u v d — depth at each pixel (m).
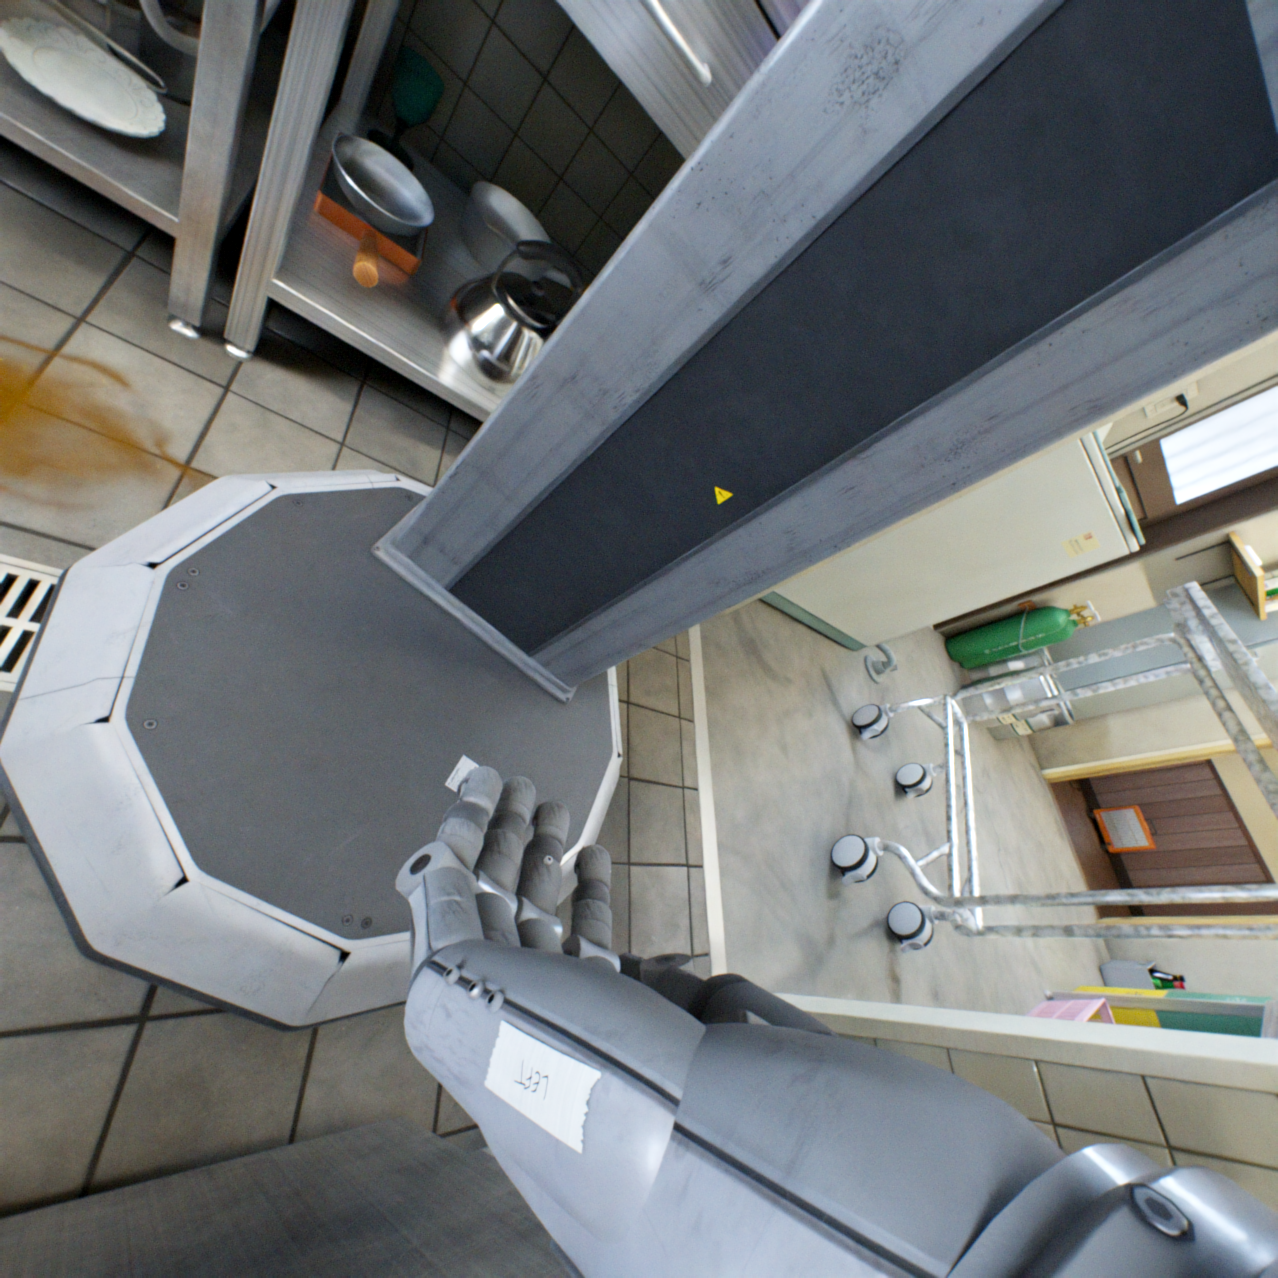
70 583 0.440
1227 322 0.270
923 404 0.333
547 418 0.413
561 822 0.194
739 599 0.488
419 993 0.090
